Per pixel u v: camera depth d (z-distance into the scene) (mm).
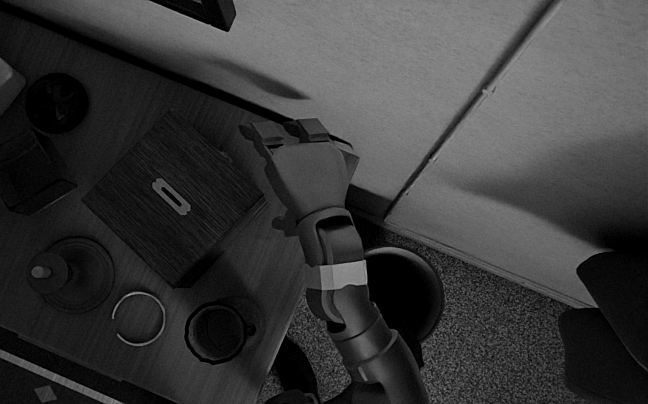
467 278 1900
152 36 998
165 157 1000
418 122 871
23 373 1893
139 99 1138
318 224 913
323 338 1893
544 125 703
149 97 1138
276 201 1121
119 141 1133
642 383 814
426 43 626
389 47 671
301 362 1860
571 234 1123
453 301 1896
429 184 1198
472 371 1879
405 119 882
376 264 1893
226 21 719
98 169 1129
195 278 1083
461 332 1888
